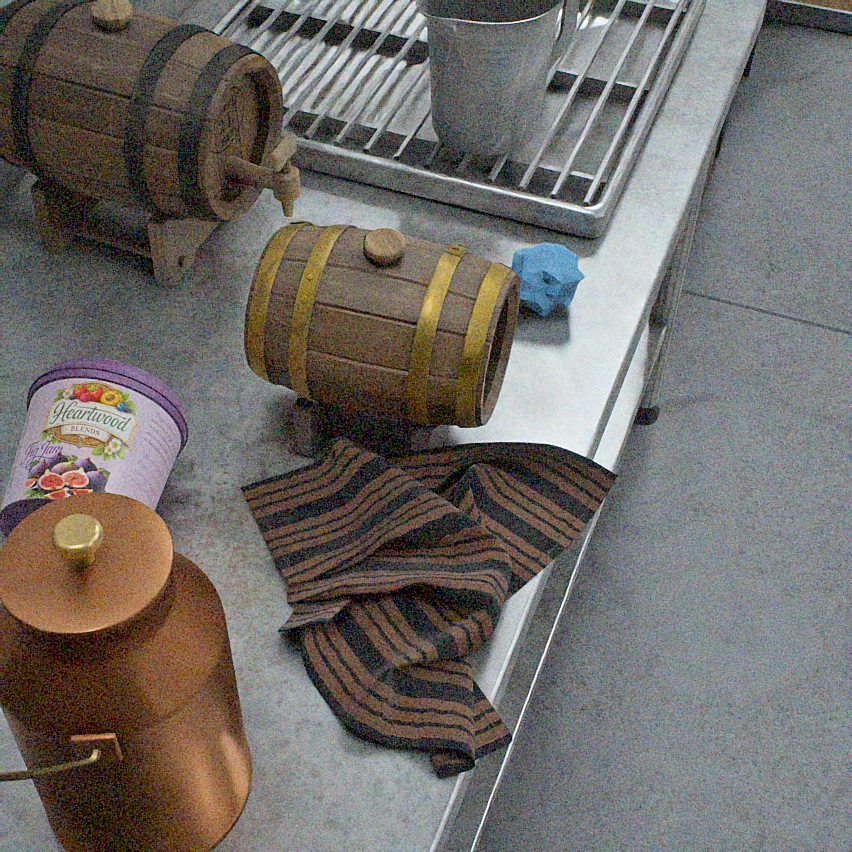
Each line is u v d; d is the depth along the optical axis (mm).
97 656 624
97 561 630
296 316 887
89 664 627
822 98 2491
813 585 1714
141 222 1163
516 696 1372
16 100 1021
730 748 1551
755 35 1426
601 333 1075
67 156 1028
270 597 891
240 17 1344
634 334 1076
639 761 1537
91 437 853
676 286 1716
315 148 1195
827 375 1981
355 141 1241
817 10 2632
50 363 1041
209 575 903
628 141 1207
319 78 1271
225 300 1095
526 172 1173
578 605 1687
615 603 1690
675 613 1681
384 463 945
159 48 998
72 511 651
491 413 950
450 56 1115
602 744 1551
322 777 801
